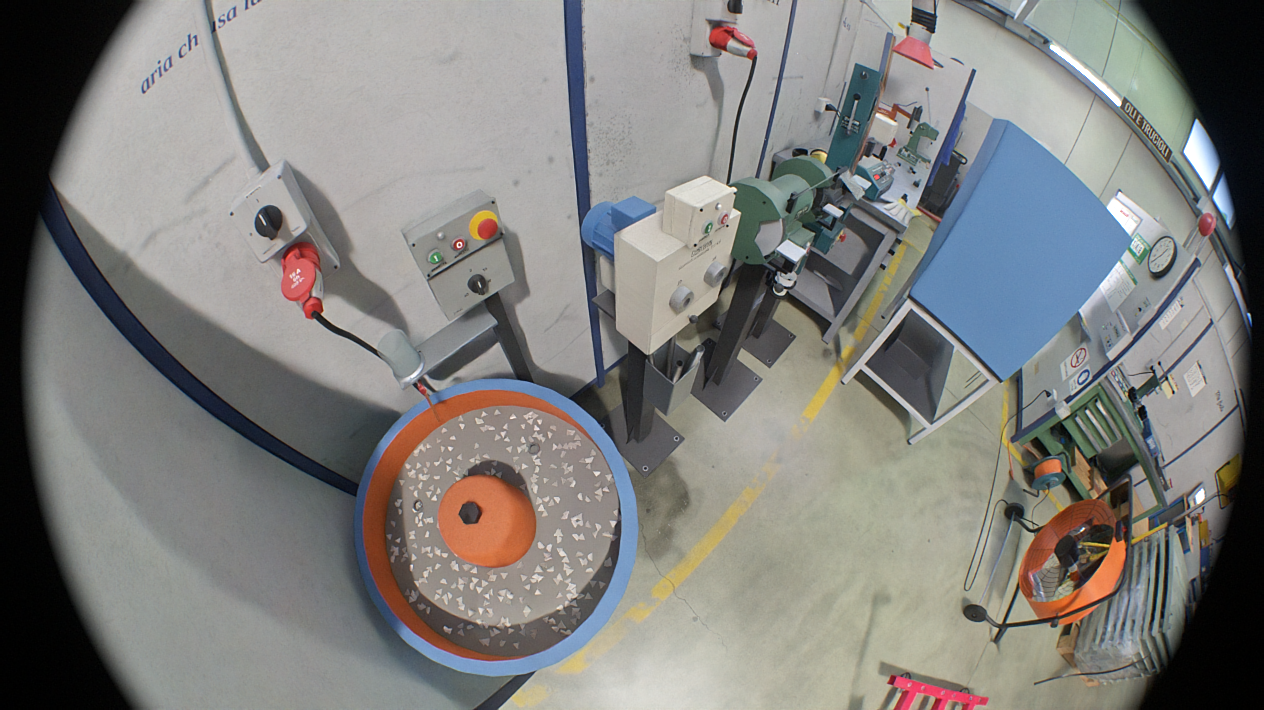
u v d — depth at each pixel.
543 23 0.452
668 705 0.872
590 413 1.608
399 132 0.429
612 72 0.641
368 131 0.384
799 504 1.359
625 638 1.043
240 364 0.382
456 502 0.577
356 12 0.222
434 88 0.418
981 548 1.098
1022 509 1.049
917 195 1.396
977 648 0.760
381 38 0.286
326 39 0.220
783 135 1.402
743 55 0.661
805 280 1.915
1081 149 1.170
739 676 0.935
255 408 0.443
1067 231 0.460
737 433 1.564
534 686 0.897
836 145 0.985
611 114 0.731
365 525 0.543
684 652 1.009
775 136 1.356
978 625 0.841
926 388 1.450
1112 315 0.658
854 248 1.497
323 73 0.257
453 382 0.924
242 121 0.194
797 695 0.854
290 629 0.250
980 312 0.899
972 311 0.929
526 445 0.777
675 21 0.619
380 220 0.507
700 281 0.705
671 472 1.453
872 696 0.780
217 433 0.337
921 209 3.163
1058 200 0.447
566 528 0.671
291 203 0.302
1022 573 0.790
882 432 1.555
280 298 0.412
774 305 1.654
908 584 1.077
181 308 0.230
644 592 1.156
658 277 0.569
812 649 0.973
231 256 0.291
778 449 1.516
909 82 1.678
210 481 0.263
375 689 0.310
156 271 0.160
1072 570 0.494
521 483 0.725
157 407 0.181
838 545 1.236
